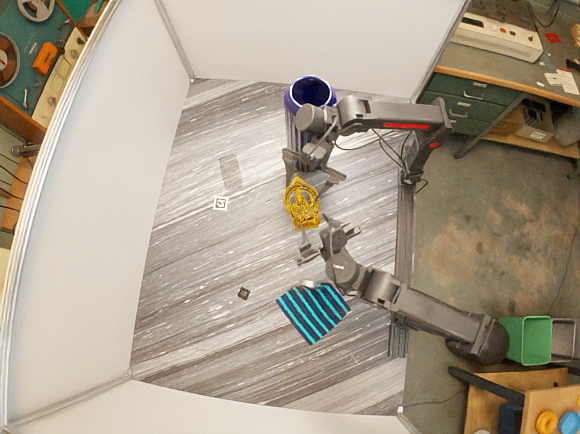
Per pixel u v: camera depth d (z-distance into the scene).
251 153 1.185
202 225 1.114
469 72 1.181
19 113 0.844
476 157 2.010
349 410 0.959
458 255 1.842
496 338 1.377
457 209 1.915
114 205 0.852
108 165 0.798
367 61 1.078
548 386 1.437
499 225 1.891
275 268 1.078
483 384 1.289
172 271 1.071
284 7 0.882
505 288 1.788
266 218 1.122
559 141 1.848
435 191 1.944
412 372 1.670
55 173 0.598
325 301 1.028
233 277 1.069
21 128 0.952
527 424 0.882
